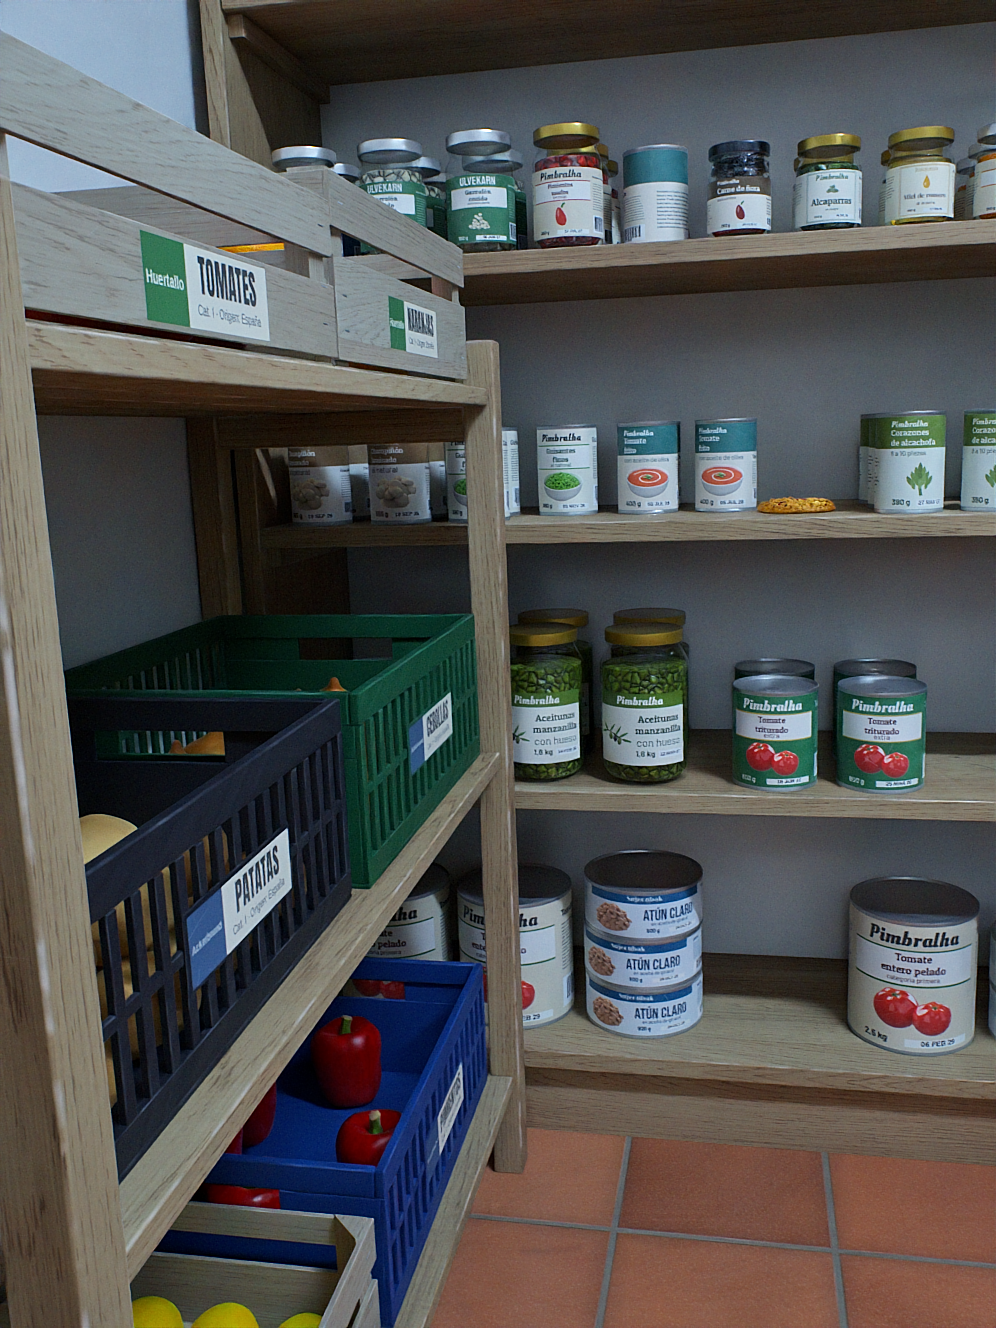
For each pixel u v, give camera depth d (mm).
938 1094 1392
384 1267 1003
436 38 1433
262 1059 685
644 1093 1483
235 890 701
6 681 430
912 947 1414
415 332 1047
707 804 1379
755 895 1717
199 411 1097
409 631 1300
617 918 1481
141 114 571
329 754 869
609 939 1493
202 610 1369
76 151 516
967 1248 1275
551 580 1687
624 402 1620
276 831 767
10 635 429
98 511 1157
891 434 1287
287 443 1317
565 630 1429
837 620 1621
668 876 1521
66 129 509
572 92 1557
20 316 434
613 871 1545
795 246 1245
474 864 1793
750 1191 1383
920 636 1604
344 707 911
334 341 833
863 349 1548
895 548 1588
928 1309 1190
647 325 1595
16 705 433
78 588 1123
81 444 1128
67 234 510
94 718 923
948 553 1576
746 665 1533
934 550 1579
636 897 1466
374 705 945
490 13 1354
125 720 919
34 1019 455
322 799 854
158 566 1276
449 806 1140
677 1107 1478
